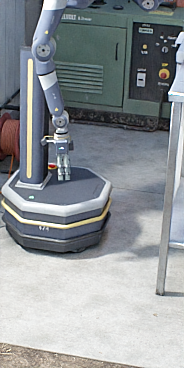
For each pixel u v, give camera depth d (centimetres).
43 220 345.9
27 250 357.9
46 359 285.8
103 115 511.2
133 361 285.5
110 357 287.3
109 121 511.9
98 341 296.3
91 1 318.2
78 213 344.5
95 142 482.0
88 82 500.5
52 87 314.8
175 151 299.1
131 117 507.1
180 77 306.7
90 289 329.8
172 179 304.2
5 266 344.2
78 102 508.5
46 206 342.5
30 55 331.9
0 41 455.3
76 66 498.4
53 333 299.9
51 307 316.3
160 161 458.6
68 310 314.8
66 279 336.4
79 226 349.4
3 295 322.9
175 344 295.9
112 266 347.7
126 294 327.2
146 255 357.7
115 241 368.7
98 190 358.3
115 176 436.7
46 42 306.0
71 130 499.3
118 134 496.0
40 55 308.3
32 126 345.3
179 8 500.9
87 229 352.6
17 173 372.2
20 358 285.6
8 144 430.2
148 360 286.3
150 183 429.9
